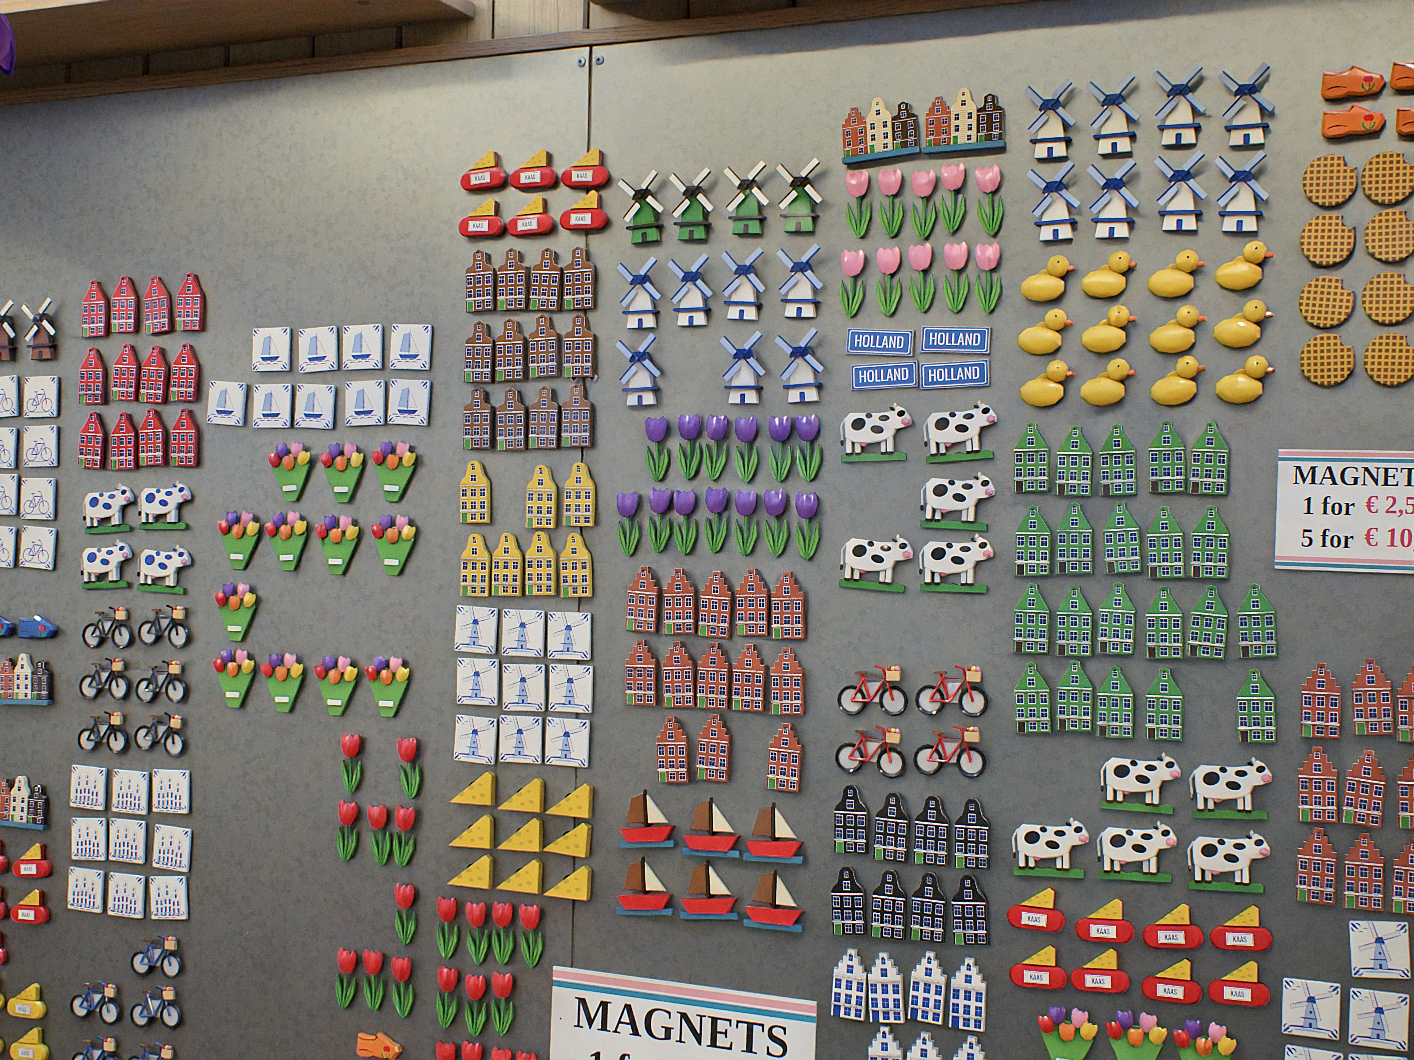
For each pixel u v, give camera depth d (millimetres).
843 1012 1965
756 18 2036
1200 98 1855
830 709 1989
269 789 2263
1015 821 1909
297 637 2253
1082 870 1877
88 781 2361
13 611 2424
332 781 2228
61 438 2400
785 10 2023
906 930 1950
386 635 2204
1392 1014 1759
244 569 2285
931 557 1940
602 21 2133
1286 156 1822
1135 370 1873
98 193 2387
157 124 2353
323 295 2250
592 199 2102
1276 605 1815
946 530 1944
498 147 2162
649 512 2076
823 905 1986
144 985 2328
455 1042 2155
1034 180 1903
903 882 1953
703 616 2038
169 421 2334
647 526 2077
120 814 2349
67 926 2377
